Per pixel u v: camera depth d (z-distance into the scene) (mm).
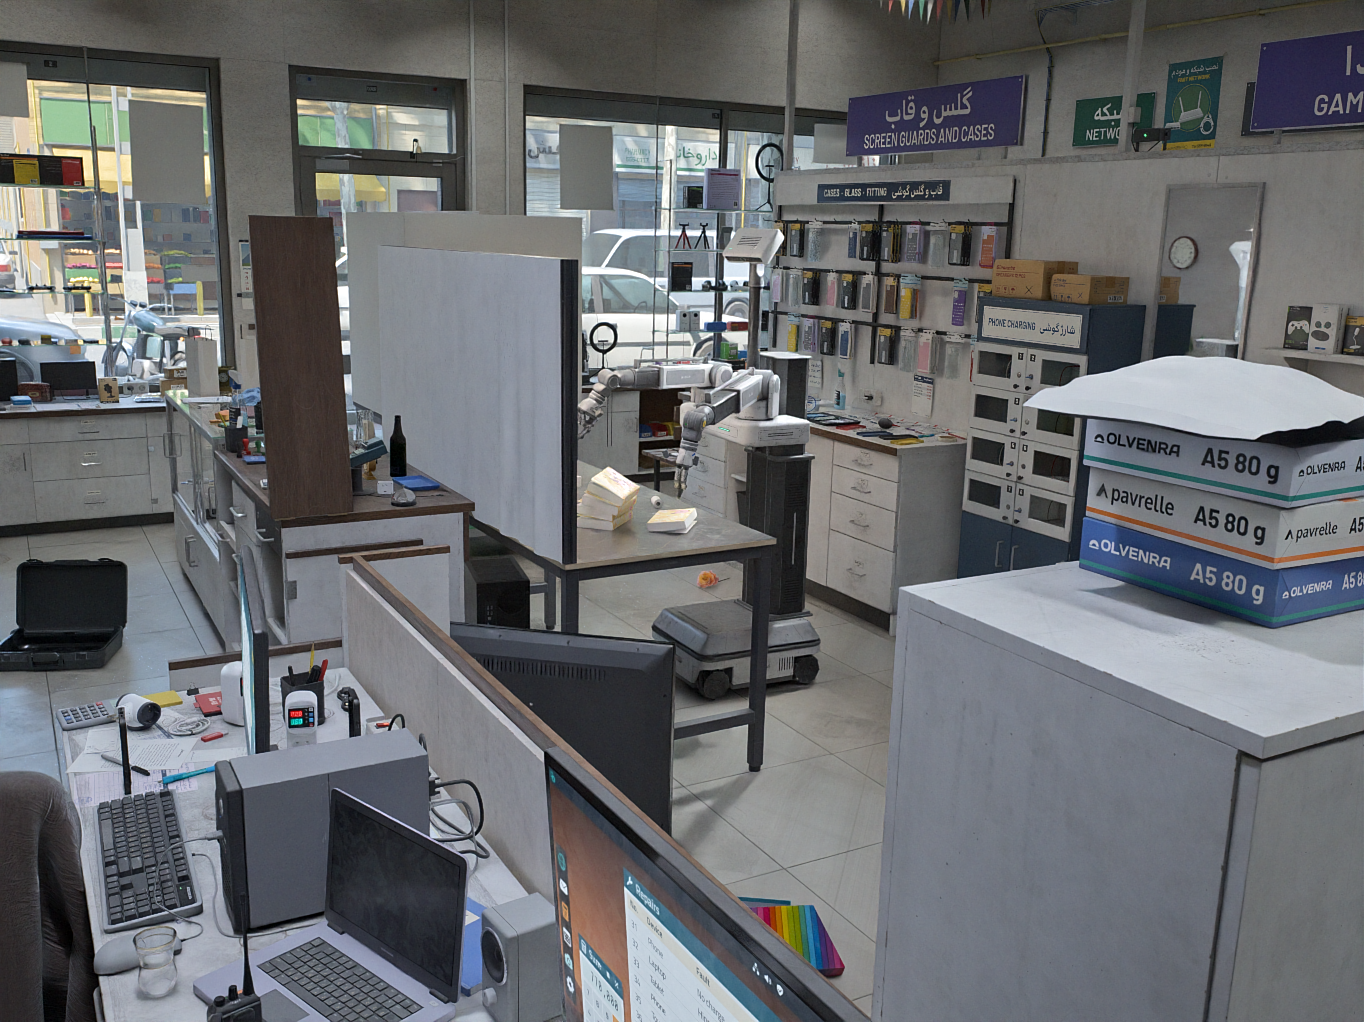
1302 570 1035
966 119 5818
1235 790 832
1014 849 1022
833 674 5149
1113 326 4888
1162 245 4852
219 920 1876
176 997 1688
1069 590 1131
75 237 7073
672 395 9454
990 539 5418
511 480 3919
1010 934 1035
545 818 1917
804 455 4908
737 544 3951
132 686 4819
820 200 6776
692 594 6232
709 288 9301
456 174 8372
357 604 2866
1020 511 5239
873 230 6307
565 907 1118
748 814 3890
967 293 5869
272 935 1841
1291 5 7274
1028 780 1001
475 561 5066
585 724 3436
